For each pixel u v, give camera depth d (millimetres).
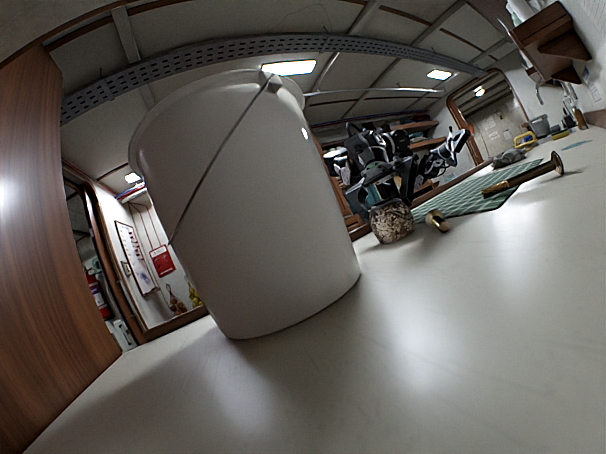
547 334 56
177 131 181
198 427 97
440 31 1016
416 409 67
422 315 131
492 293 108
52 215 273
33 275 185
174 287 1827
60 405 129
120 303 1048
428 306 137
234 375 153
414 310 142
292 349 166
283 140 214
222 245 198
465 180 725
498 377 57
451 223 298
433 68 1611
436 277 171
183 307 1779
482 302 107
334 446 65
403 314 145
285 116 223
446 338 98
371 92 1876
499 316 87
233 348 210
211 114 183
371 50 1079
